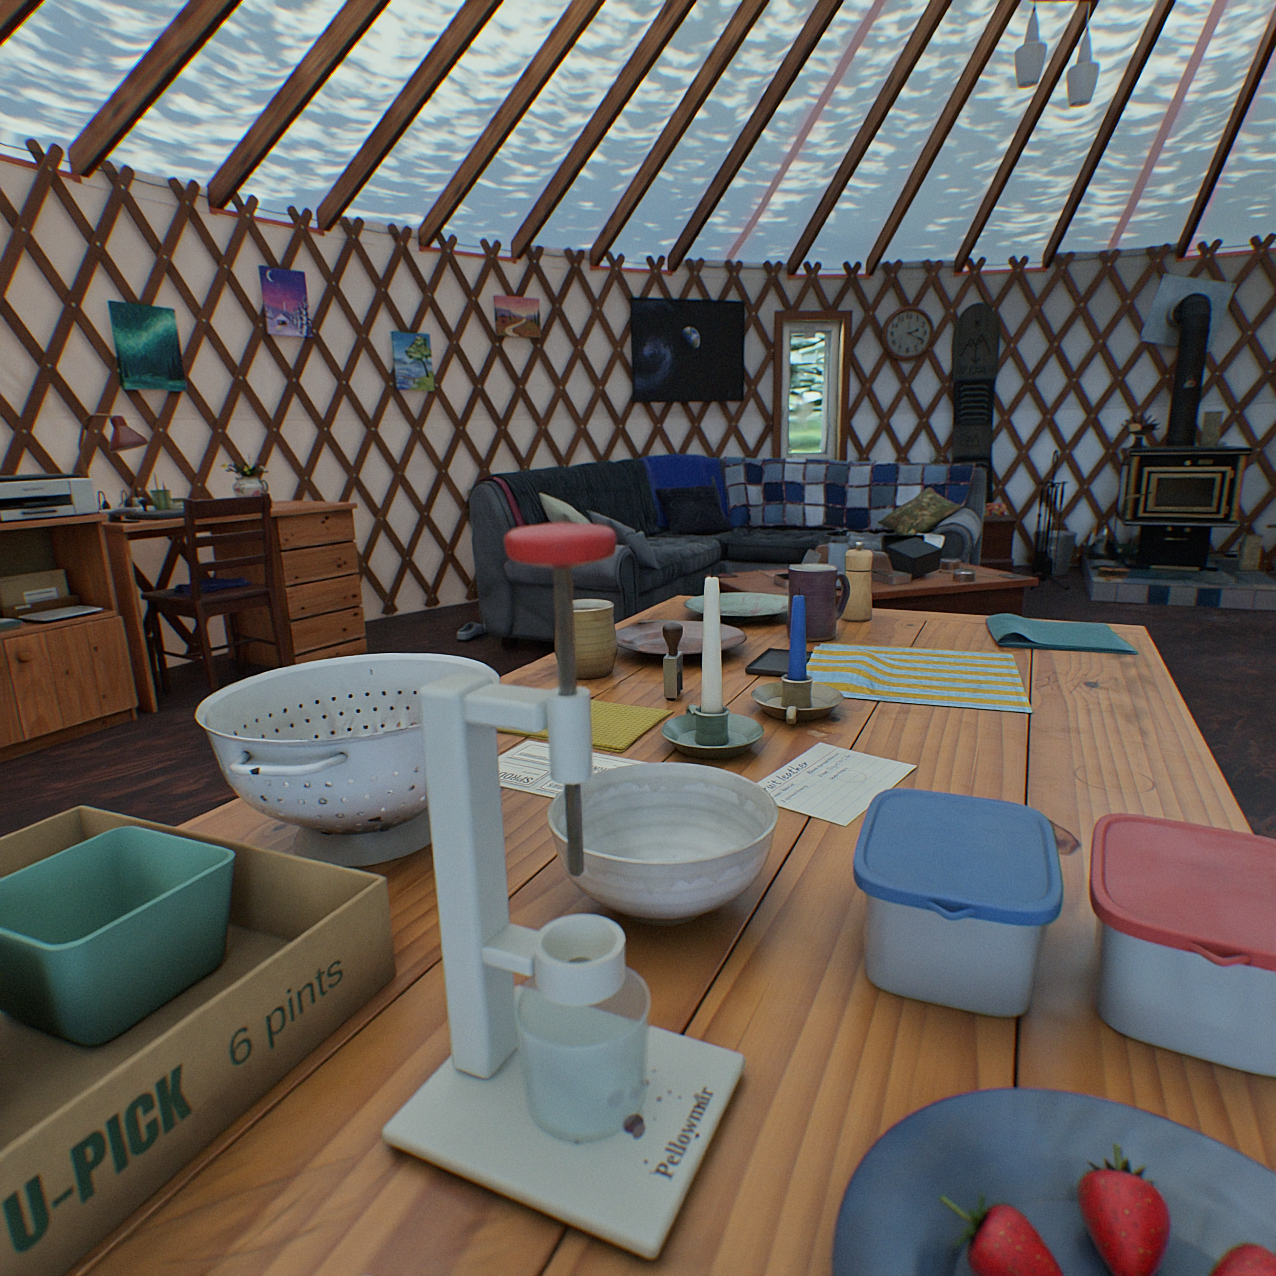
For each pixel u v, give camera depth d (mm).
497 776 371
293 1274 311
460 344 5174
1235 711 3090
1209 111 4578
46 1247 305
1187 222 5481
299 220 4336
